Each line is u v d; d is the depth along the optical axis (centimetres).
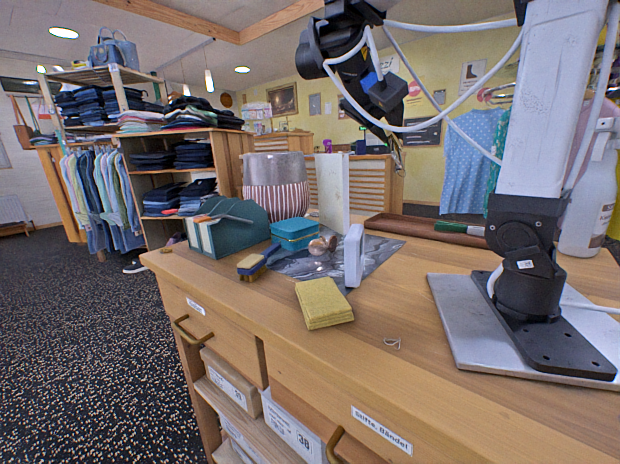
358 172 309.7
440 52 360.9
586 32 22.5
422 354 29.3
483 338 29.8
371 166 297.3
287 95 544.4
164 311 176.8
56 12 257.2
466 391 24.8
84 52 357.0
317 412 34.3
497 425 21.7
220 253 58.7
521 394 24.2
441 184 406.1
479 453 20.0
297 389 35.8
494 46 324.6
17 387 123.5
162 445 95.4
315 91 501.4
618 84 249.9
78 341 152.3
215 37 331.9
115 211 229.0
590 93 121.8
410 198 442.5
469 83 349.7
